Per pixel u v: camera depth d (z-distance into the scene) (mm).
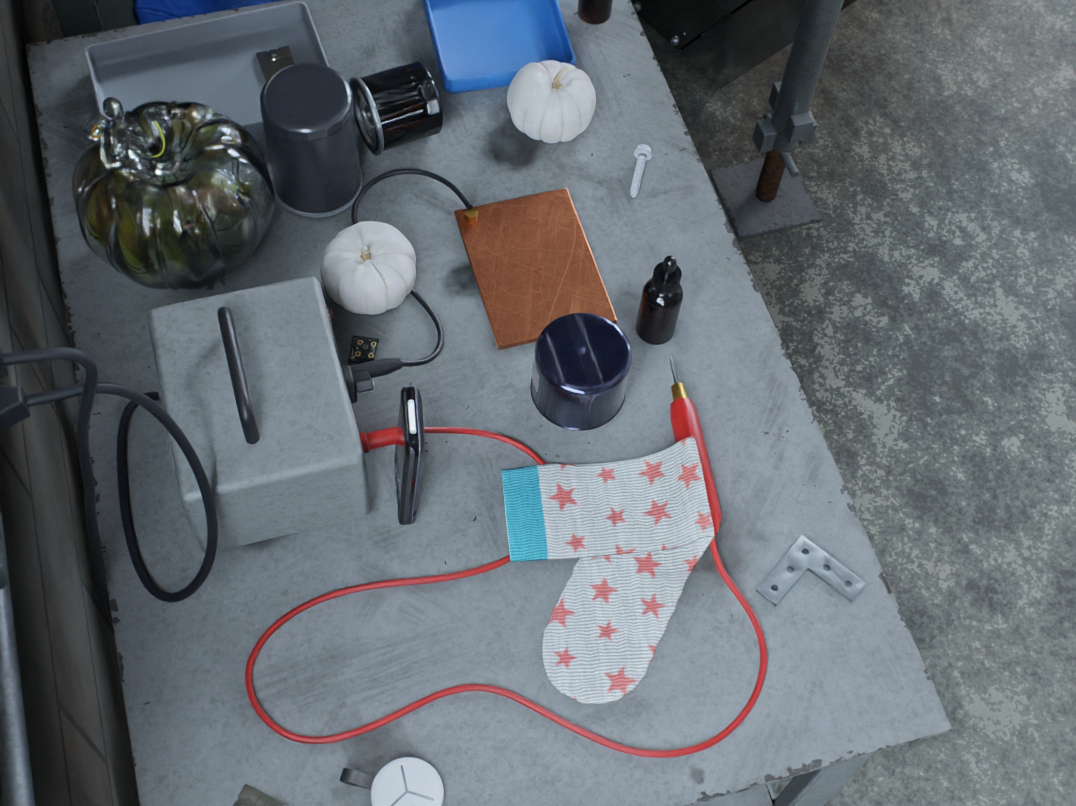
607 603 1031
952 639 1916
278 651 1005
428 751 974
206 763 963
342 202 1193
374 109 1179
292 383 997
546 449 1096
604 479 1080
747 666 1014
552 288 1165
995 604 1944
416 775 953
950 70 2444
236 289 1159
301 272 1170
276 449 970
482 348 1140
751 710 998
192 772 959
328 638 1012
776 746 986
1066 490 2038
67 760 1206
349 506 1027
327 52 1294
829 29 1930
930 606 1938
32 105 2002
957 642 1914
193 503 955
